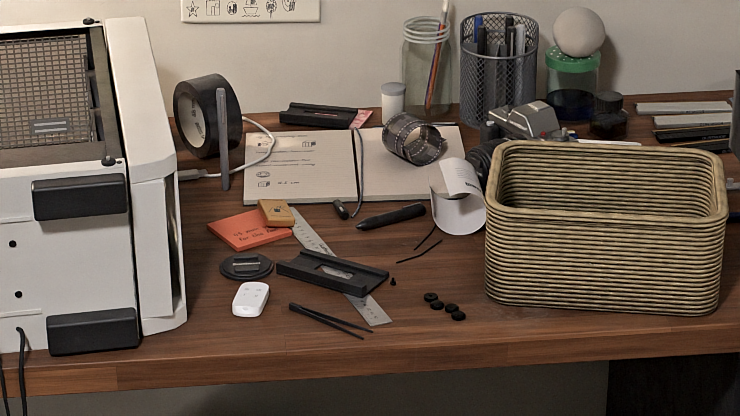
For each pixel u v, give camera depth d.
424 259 1.981
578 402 2.675
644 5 2.385
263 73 2.371
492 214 1.840
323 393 2.617
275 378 1.813
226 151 2.128
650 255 1.825
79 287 1.783
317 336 1.825
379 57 2.378
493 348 1.825
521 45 2.284
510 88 2.306
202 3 2.313
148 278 1.799
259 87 2.380
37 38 2.125
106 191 1.713
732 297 1.894
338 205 2.087
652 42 2.412
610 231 1.819
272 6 2.326
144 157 1.753
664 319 1.852
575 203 2.011
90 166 1.735
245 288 1.897
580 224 1.820
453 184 2.027
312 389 2.612
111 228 1.760
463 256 1.987
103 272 1.781
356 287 1.894
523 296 1.869
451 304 1.875
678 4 2.390
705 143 2.254
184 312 1.848
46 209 1.709
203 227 2.060
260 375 1.809
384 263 1.973
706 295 1.841
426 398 2.641
